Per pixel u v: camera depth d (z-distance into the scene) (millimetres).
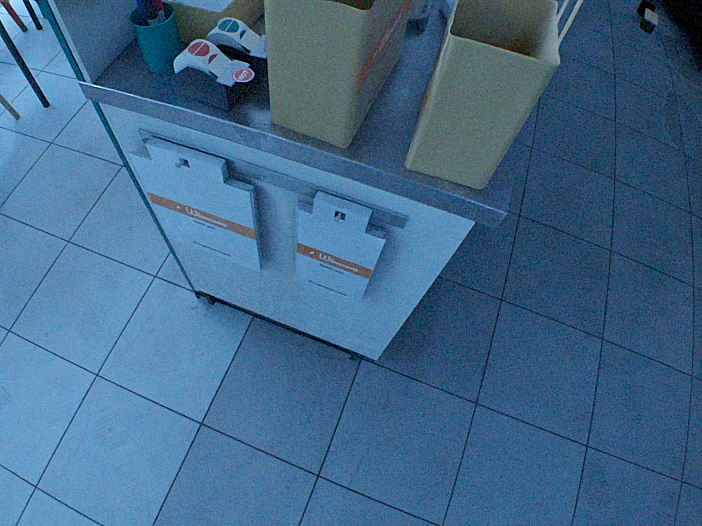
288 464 1257
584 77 1950
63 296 1475
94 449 1271
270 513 1203
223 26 573
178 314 1447
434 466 1252
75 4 537
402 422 1304
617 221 1602
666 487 1201
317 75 489
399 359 1384
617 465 1237
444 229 617
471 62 397
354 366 1374
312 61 474
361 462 1258
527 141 1761
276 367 1373
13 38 2097
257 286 1130
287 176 653
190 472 1247
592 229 1585
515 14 445
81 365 1377
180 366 1375
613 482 1217
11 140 1780
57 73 1953
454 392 1340
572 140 1771
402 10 534
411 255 711
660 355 1379
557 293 1476
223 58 568
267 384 1352
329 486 1232
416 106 611
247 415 1314
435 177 559
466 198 546
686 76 2028
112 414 1314
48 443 1276
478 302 1462
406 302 868
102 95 650
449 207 571
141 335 1418
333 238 710
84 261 1531
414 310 1451
